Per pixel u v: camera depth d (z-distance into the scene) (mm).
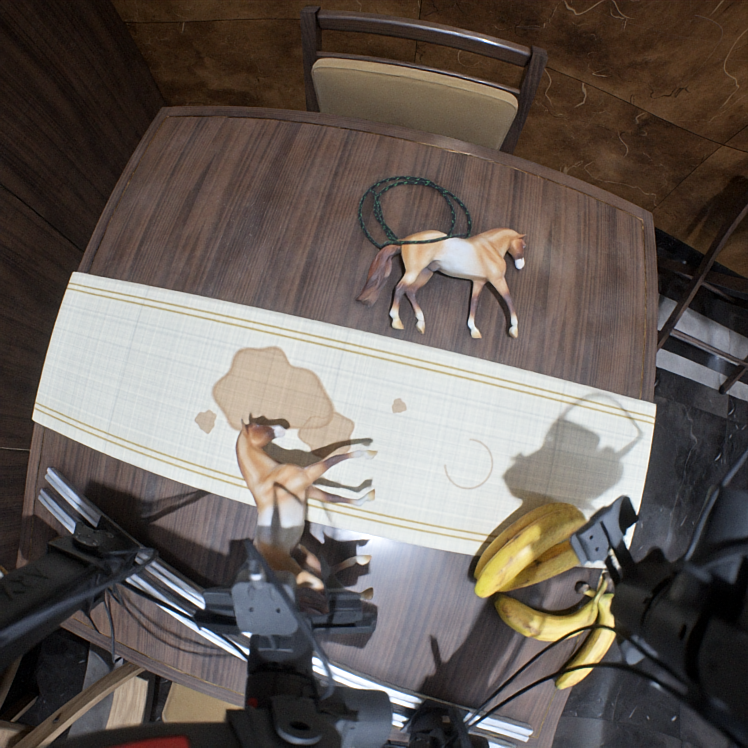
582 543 291
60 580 298
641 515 1237
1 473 927
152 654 488
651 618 201
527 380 560
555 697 475
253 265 589
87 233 1163
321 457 543
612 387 559
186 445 545
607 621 470
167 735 177
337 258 590
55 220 979
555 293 583
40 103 760
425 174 615
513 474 539
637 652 271
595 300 582
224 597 362
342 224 599
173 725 186
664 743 1079
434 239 524
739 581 160
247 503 532
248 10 850
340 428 550
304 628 226
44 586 273
